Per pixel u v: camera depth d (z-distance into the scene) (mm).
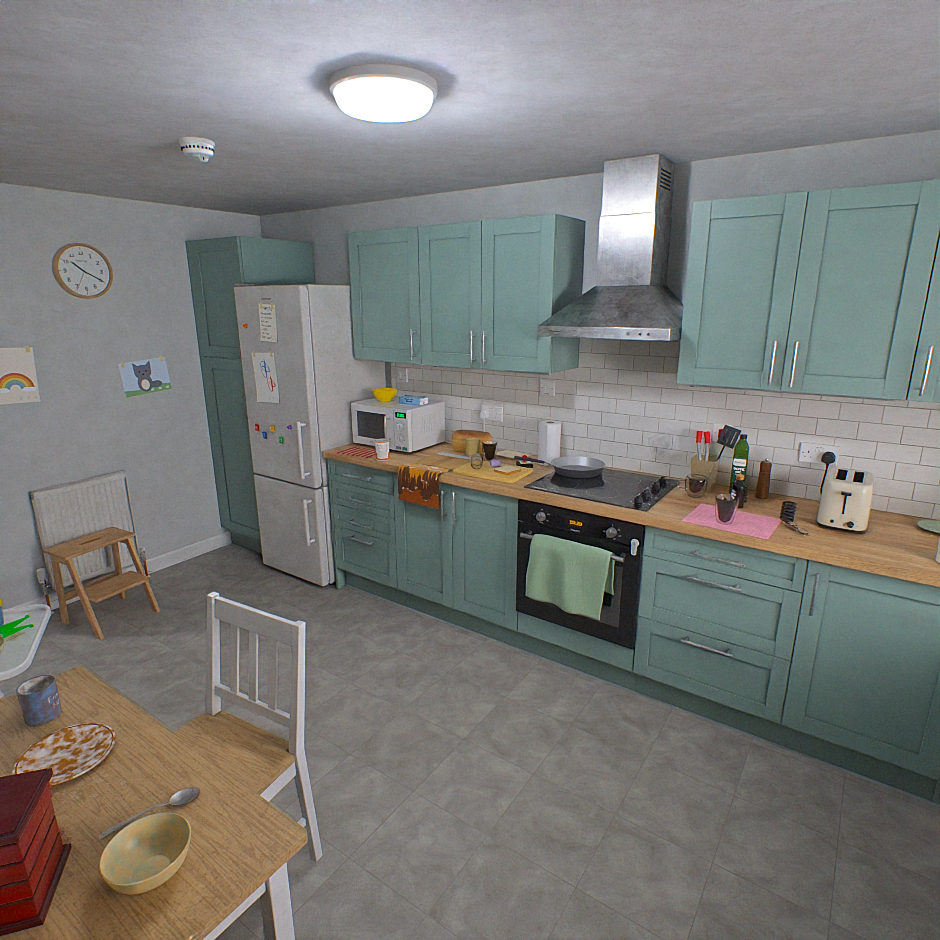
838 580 2096
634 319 2463
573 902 1801
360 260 3386
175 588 3767
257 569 4028
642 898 1813
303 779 1815
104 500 3598
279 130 2101
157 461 3915
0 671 1715
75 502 3466
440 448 3535
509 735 2490
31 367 3253
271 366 3489
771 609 2258
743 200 2230
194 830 1195
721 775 2278
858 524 2220
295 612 3474
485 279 2939
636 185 2523
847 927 1727
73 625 3343
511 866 1916
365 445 3614
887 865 1915
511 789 2217
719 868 1907
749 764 2331
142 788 1298
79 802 1262
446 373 3611
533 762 2345
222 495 4271
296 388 3407
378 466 3246
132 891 1026
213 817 1224
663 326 2372
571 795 2189
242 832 1190
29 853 1007
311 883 1863
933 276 1968
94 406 3547
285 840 1172
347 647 3123
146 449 3843
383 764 2338
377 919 1754
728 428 2738
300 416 3443
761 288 2269
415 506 3207
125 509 3714
